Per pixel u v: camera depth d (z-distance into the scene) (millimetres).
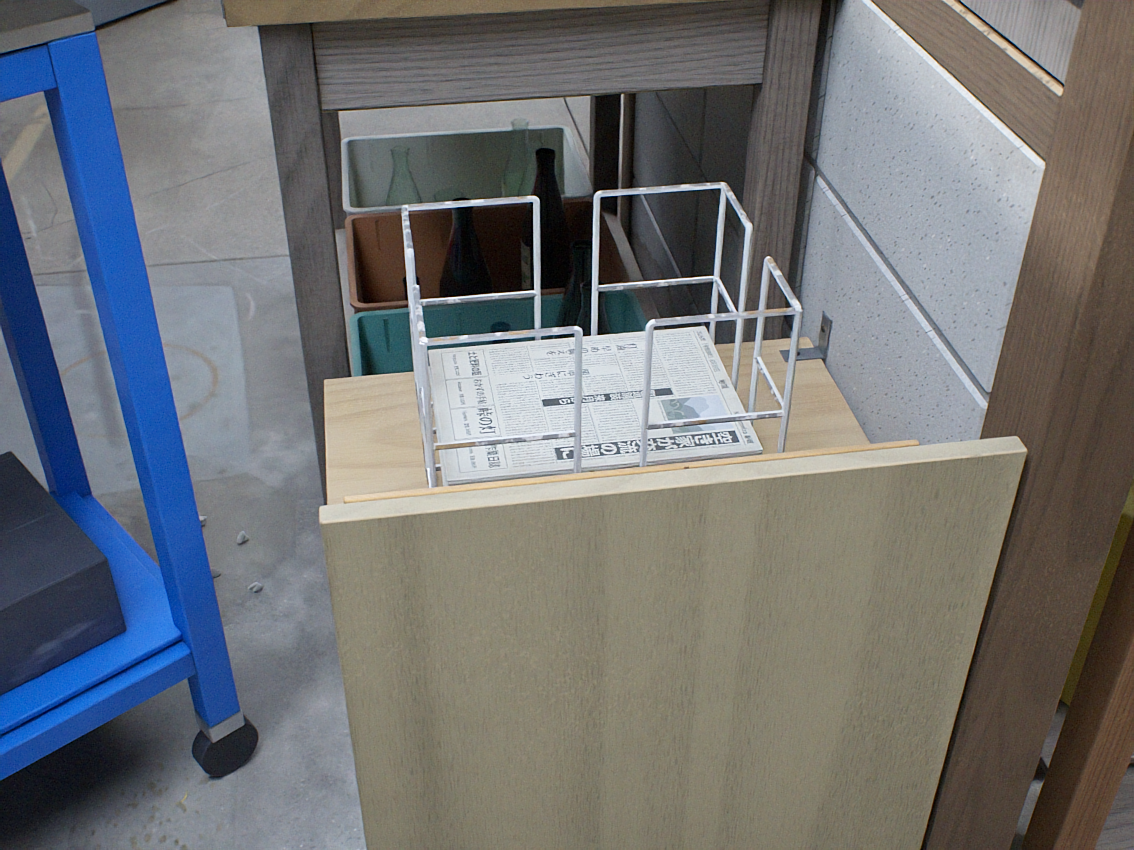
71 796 1425
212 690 1360
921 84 1047
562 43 1190
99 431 1966
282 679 1563
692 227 1839
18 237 1321
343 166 2016
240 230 2488
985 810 1155
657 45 1206
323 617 1647
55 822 1398
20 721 1231
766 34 1217
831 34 1243
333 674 1569
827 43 1250
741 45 1219
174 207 2566
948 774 1120
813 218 1333
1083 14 802
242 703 1532
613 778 1051
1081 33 806
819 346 1339
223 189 2630
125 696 1284
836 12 1216
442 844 1065
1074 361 866
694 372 1212
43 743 1240
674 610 948
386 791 1015
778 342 1355
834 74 1236
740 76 1237
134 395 1130
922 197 1065
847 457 904
